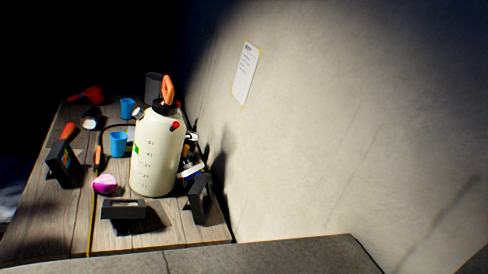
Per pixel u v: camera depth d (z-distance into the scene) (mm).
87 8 2056
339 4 631
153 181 1019
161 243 902
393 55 501
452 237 401
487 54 382
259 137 924
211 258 411
